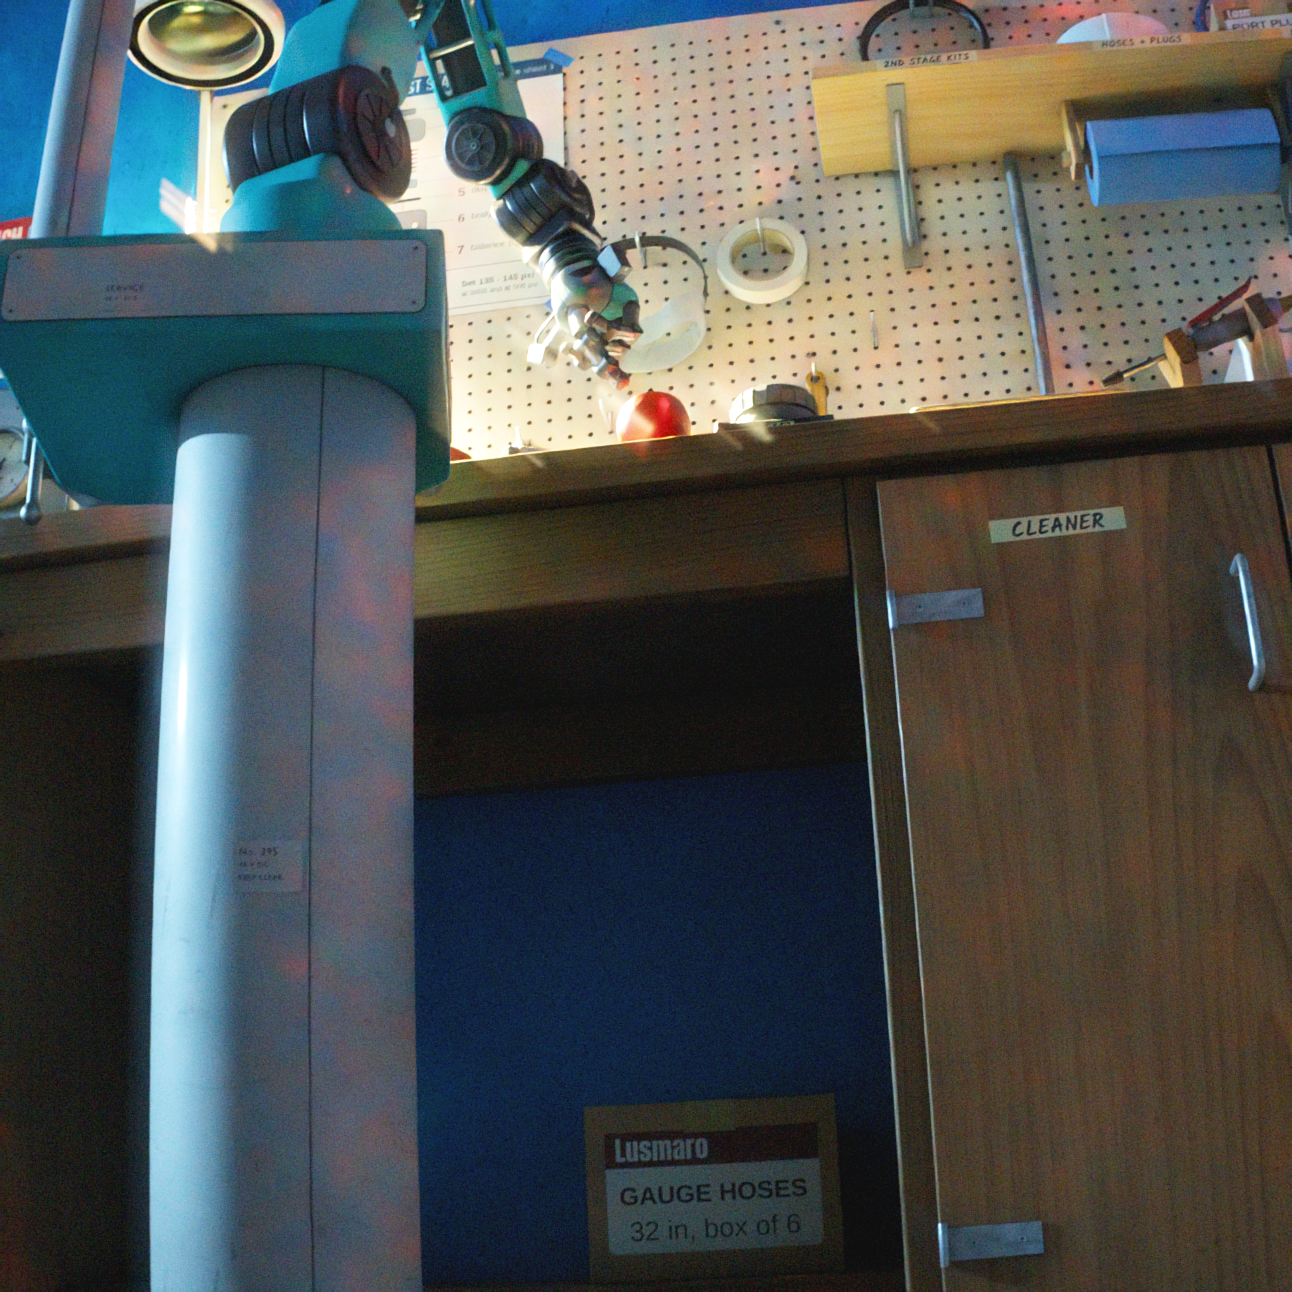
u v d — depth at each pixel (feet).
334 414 3.735
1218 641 4.347
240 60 6.230
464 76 5.237
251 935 3.305
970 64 6.483
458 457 5.132
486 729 6.501
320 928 3.344
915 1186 4.067
